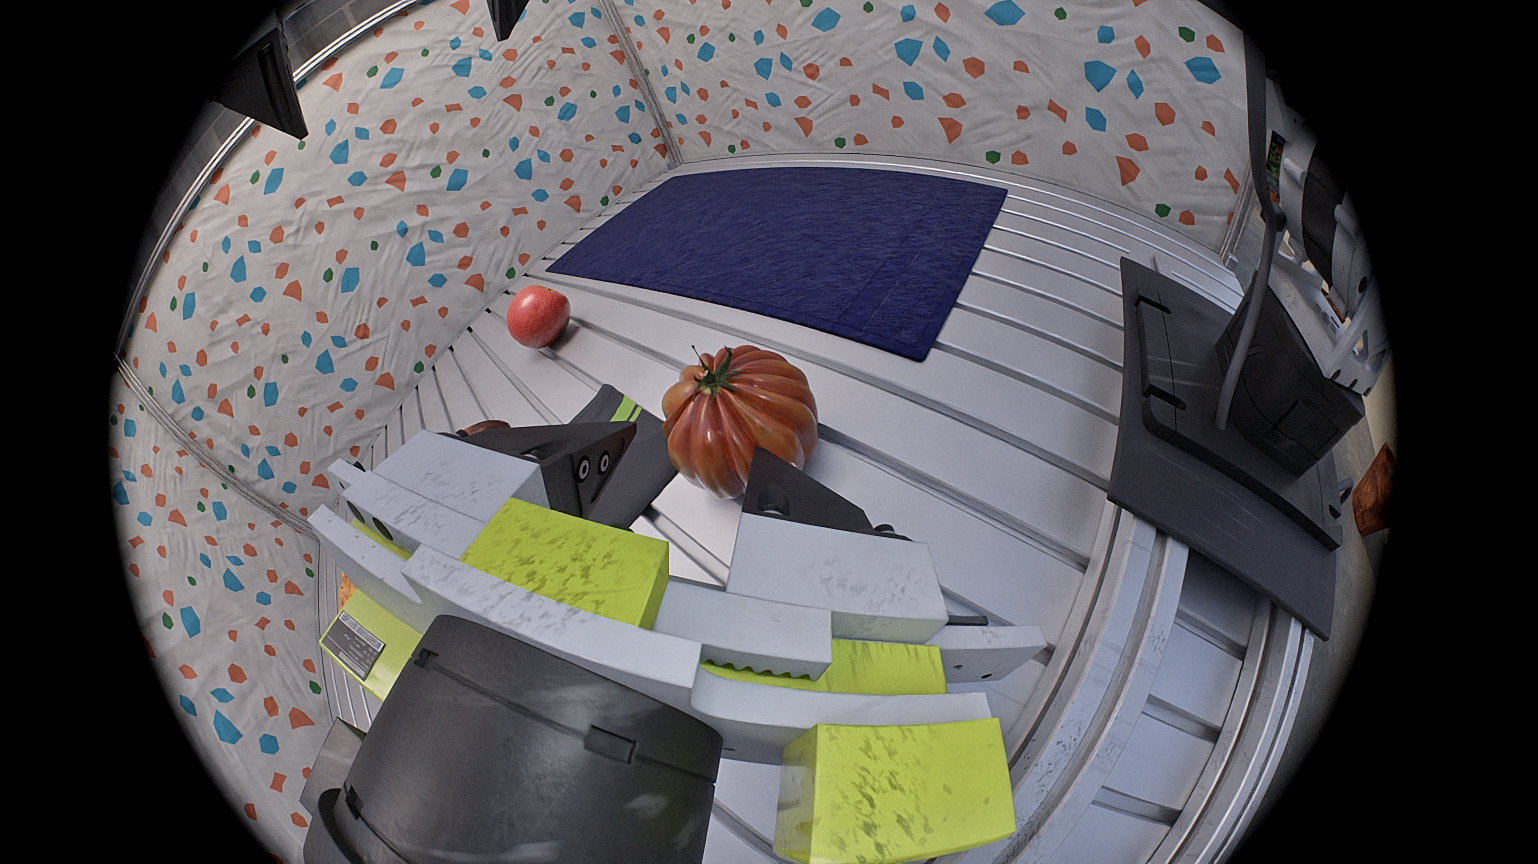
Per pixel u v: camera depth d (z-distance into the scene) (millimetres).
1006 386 205
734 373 177
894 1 241
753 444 174
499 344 457
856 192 397
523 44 348
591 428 118
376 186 313
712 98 542
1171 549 91
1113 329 198
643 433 262
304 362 322
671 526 233
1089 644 94
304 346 314
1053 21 146
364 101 205
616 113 572
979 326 237
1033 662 122
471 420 368
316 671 209
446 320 530
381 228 358
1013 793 71
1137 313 146
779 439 172
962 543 166
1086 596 119
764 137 572
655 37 448
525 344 362
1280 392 51
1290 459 52
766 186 478
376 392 461
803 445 198
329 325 345
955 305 261
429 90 285
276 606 205
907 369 234
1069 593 132
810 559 67
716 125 600
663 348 319
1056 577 139
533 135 482
